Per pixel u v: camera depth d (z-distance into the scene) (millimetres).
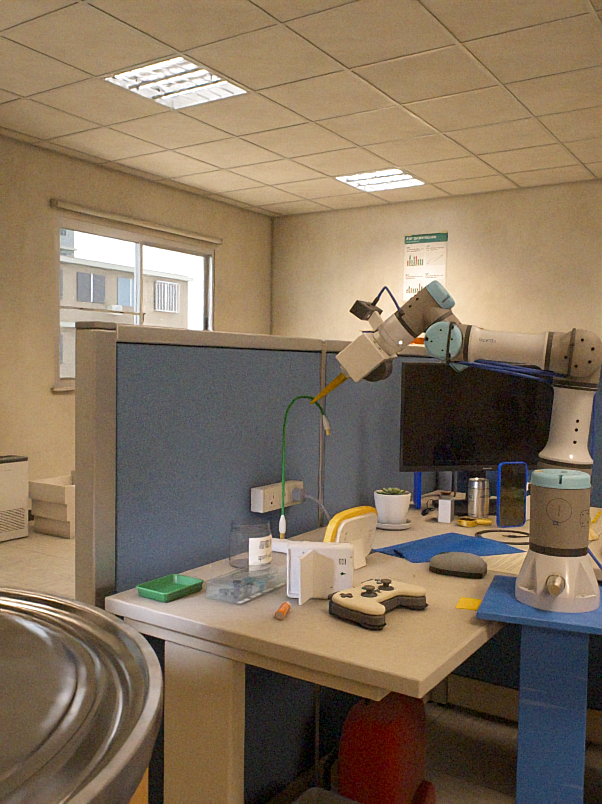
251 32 3419
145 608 1202
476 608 1224
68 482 5230
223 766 1154
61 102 4390
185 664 1191
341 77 3943
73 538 4839
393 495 1801
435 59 3696
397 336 1376
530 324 6257
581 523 1155
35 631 634
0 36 3504
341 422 1945
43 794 409
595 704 2234
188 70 3895
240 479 1597
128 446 1324
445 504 1903
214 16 3278
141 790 491
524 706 1177
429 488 2438
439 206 6667
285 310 7609
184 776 1200
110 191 5858
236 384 1573
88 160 5636
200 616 1165
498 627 1187
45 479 5066
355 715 1584
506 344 1215
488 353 1229
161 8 3212
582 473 1178
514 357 1217
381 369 1387
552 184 6117
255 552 1433
